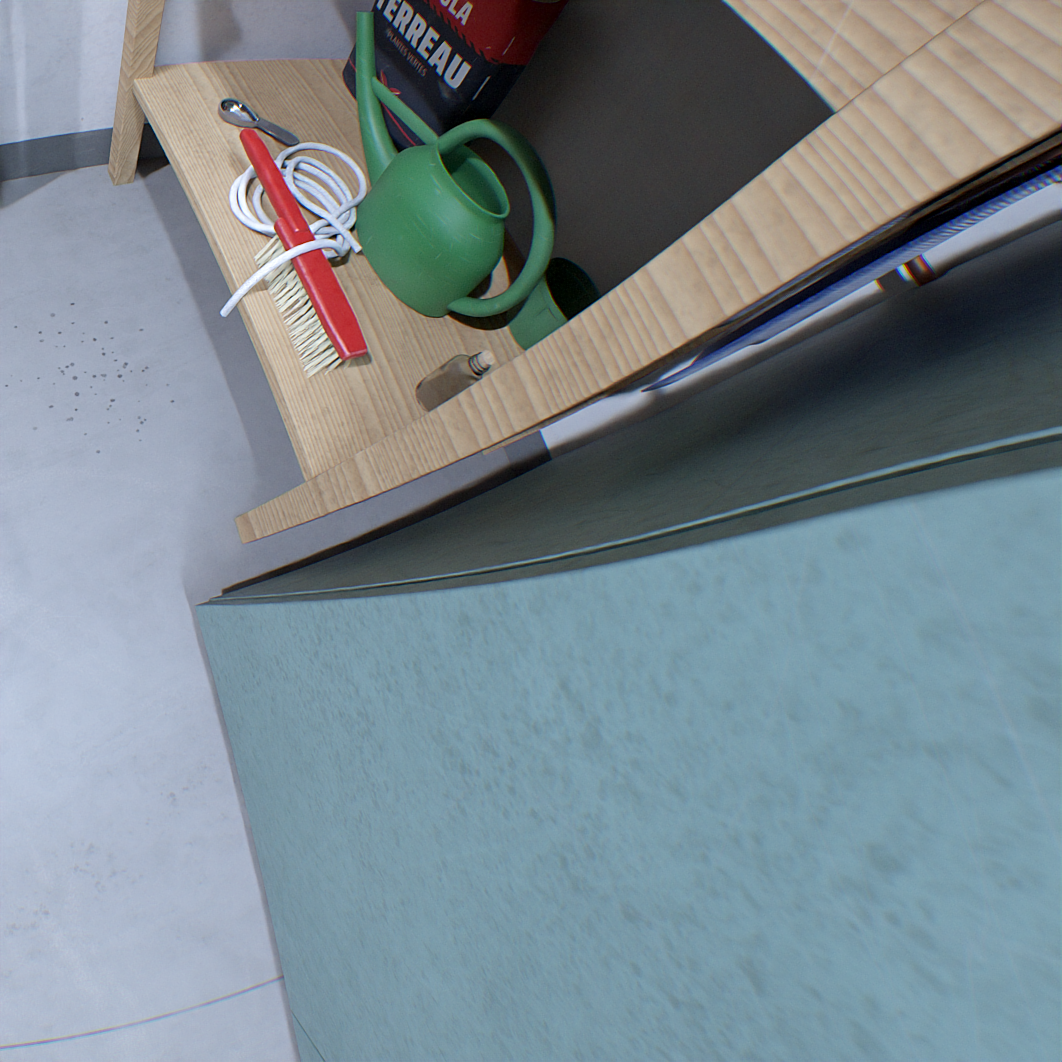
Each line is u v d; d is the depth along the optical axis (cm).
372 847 22.7
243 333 78.3
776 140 23.1
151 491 69.4
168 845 51.7
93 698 59.4
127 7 61.8
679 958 5.3
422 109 56.5
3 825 53.3
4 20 62.4
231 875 49.5
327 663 27.8
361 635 24.0
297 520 50.5
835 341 15.8
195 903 48.3
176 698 59.1
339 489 42.2
